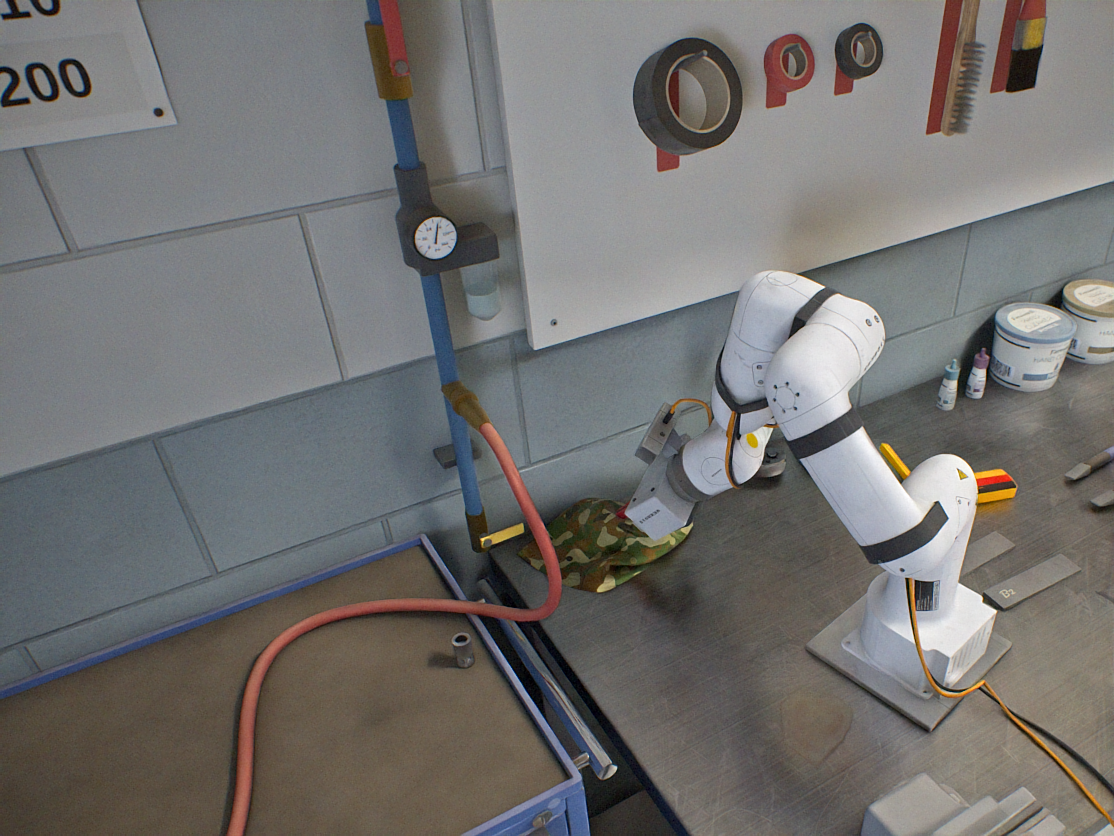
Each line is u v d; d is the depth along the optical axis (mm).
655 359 1321
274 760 983
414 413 1152
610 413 1327
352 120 936
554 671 1434
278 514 1122
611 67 1037
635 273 1201
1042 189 1568
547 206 1083
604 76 1038
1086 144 1570
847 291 1464
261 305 982
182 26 819
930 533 929
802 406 902
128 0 788
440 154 1002
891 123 1307
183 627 1123
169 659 1090
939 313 1621
